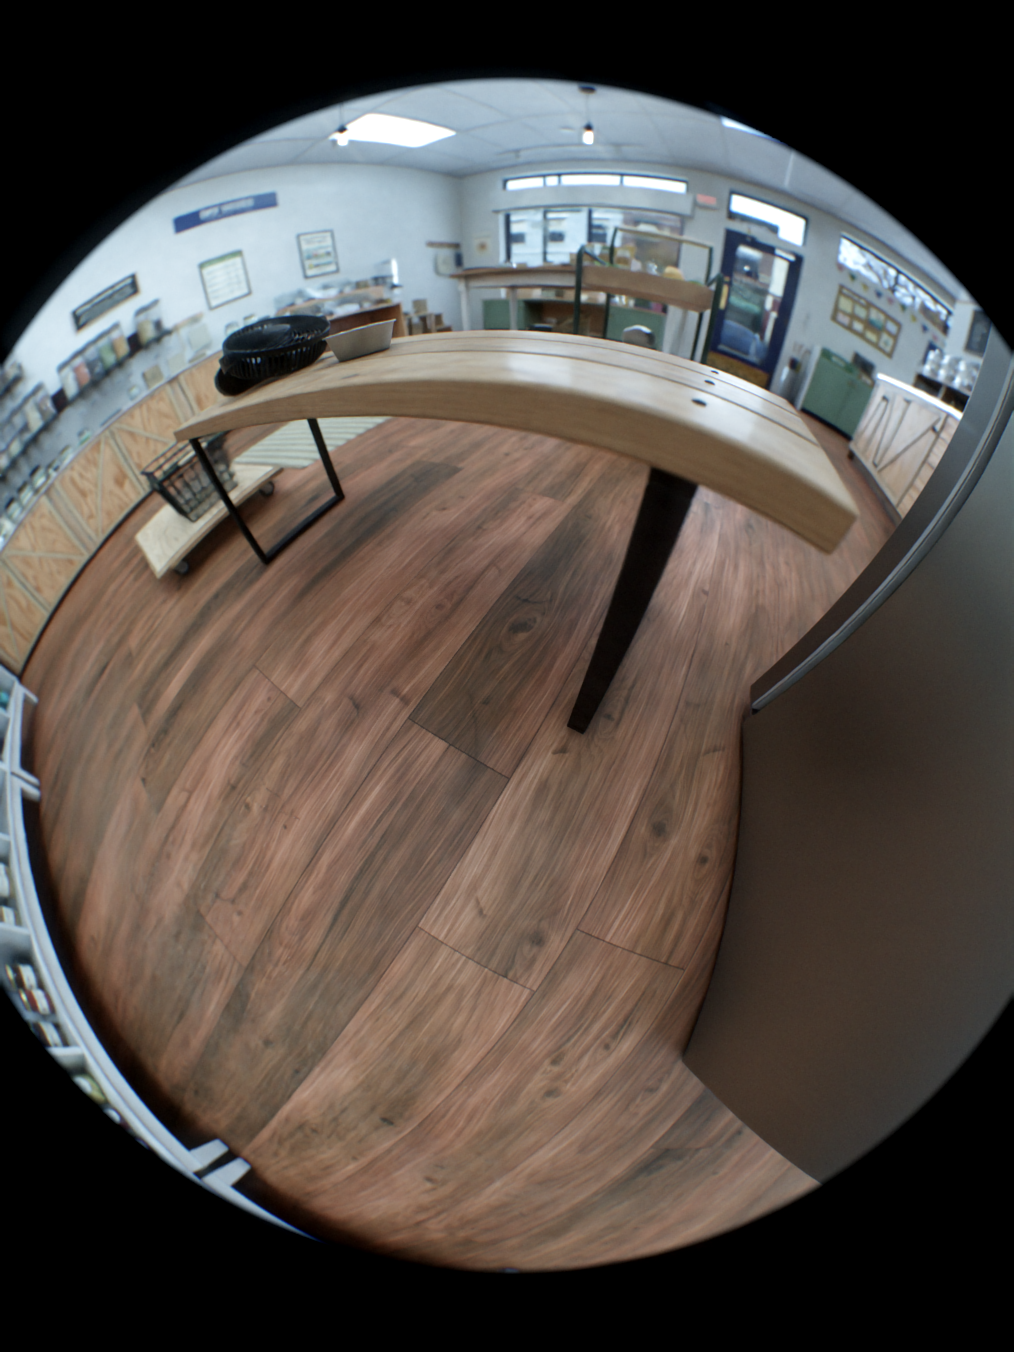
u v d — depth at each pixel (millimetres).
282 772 483
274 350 259
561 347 224
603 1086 234
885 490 1019
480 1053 277
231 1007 256
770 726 412
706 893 385
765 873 315
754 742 446
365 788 476
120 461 973
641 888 399
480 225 1816
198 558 809
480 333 313
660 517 182
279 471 853
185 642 630
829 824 237
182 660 603
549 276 1113
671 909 379
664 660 576
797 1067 83
